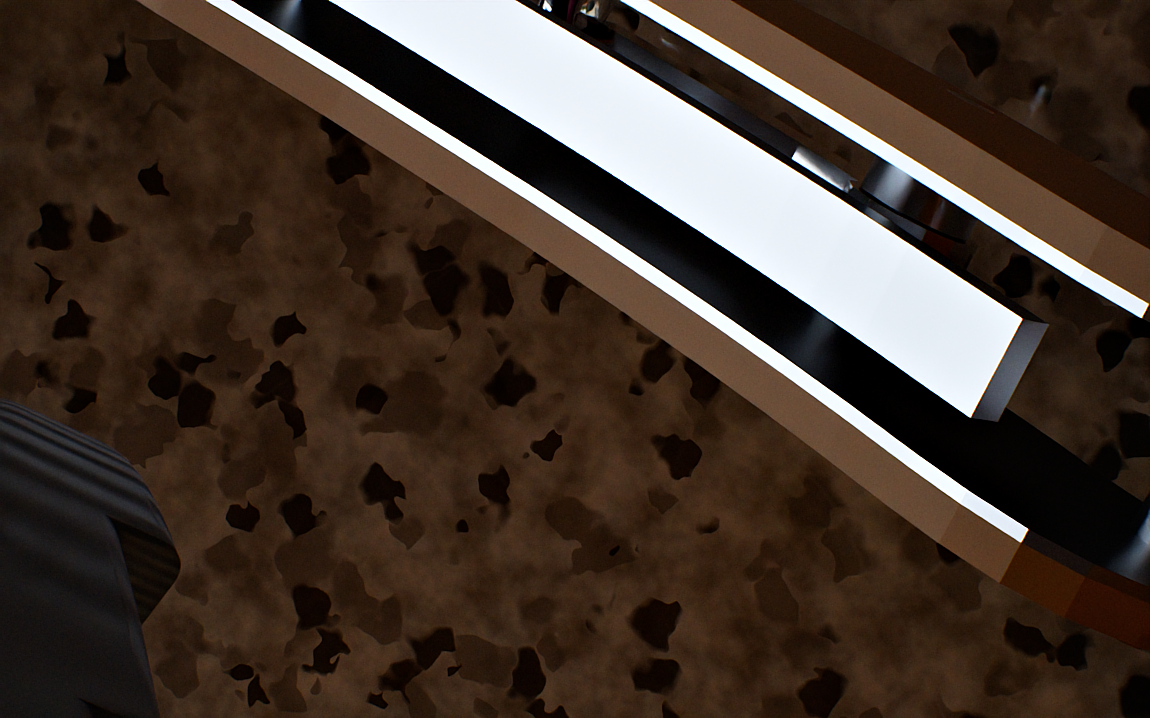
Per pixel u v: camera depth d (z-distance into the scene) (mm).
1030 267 180
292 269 191
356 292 190
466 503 190
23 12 193
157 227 193
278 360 192
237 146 191
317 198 190
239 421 193
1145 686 181
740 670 187
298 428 192
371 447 191
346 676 193
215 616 195
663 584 187
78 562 76
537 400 188
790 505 185
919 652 184
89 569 76
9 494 77
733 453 185
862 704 185
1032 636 182
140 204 193
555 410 188
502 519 189
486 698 191
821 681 185
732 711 187
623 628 188
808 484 184
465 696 191
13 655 70
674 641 187
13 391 196
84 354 195
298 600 193
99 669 72
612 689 189
